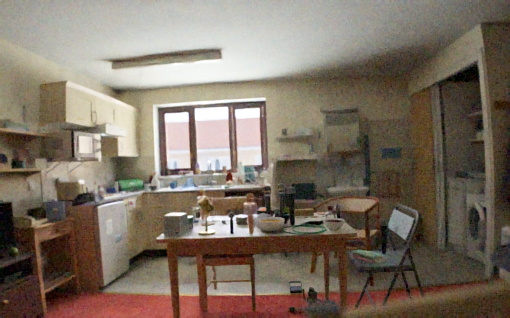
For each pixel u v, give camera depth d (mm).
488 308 428
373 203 3040
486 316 1832
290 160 4172
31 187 2571
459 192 3171
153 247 3707
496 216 2411
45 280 2355
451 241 3346
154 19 2267
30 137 2509
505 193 2318
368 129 4077
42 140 2745
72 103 2806
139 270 3285
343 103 4115
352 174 4051
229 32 2596
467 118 3348
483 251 2786
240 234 1719
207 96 4245
